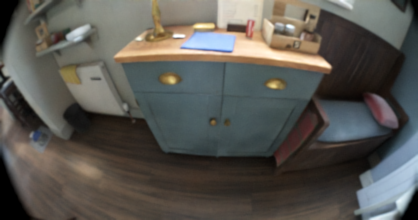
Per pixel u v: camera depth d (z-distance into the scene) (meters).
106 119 1.306
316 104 0.575
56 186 0.662
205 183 0.932
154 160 1.039
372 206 0.453
